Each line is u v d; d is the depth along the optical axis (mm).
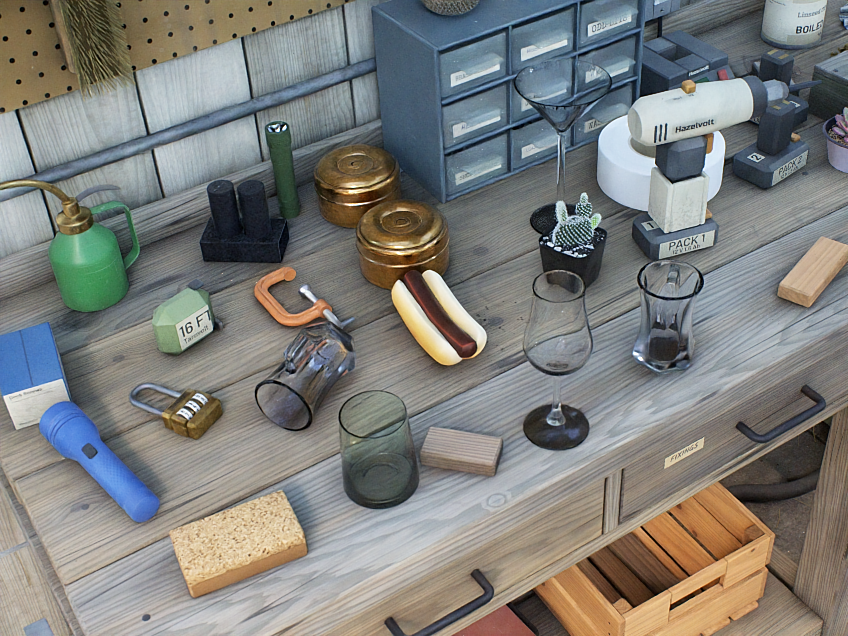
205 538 1056
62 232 1317
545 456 1148
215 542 1052
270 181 1513
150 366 1285
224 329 1326
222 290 1382
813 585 1763
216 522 1070
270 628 1012
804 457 2305
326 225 1472
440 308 1273
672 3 1724
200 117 1441
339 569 1057
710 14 1798
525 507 1121
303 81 1506
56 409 1175
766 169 1456
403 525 1092
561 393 1215
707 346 1257
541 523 1189
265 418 1212
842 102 1554
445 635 1201
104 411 1234
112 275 1350
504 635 1596
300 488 1135
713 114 1269
